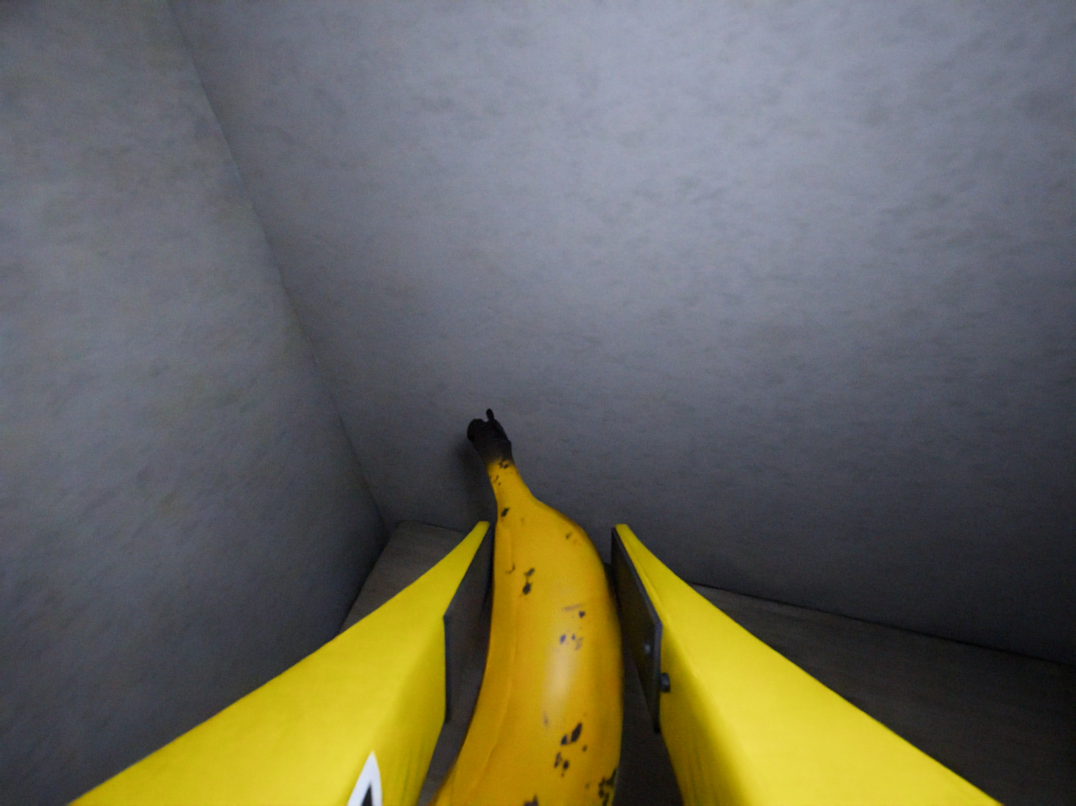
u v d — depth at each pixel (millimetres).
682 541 231
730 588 250
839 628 224
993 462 154
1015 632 213
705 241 128
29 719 116
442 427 217
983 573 192
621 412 181
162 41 122
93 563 125
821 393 152
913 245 116
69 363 112
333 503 238
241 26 121
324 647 58
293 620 220
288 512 203
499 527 113
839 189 112
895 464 165
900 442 158
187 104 131
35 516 110
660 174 120
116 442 126
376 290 170
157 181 126
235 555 176
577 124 117
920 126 100
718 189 119
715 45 100
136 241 123
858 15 91
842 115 102
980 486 162
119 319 122
